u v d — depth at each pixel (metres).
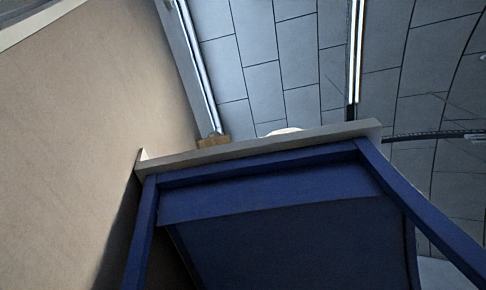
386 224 0.707
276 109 4.675
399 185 0.622
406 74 4.291
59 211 0.507
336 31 3.931
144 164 0.844
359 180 0.689
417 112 4.664
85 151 0.622
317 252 0.788
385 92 4.468
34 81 0.516
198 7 3.760
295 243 0.771
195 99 2.459
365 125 0.743
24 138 0.465
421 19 3.853
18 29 0.510
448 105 4.579
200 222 0.729
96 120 0.697
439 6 3.774
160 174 0.832
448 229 0.555
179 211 0.747
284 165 0.761
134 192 0.819
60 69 0.600
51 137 0.526
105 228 0.636
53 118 0.543
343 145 0.743
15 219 0.425
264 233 0.750
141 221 0.709
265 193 0.722
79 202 0.565
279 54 4.126
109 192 0.683
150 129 1.078
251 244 0.779
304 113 4.716
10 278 0.414
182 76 2.067
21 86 0.483
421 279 6.345
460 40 4.019
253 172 0.778
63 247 0.503
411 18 3.850
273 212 0.702
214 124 4.450
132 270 0.614
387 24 3.880
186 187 0.809
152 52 1.372
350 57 3.219
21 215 0.434
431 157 5.167
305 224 0.725
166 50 1.714
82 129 0.629
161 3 1.918
